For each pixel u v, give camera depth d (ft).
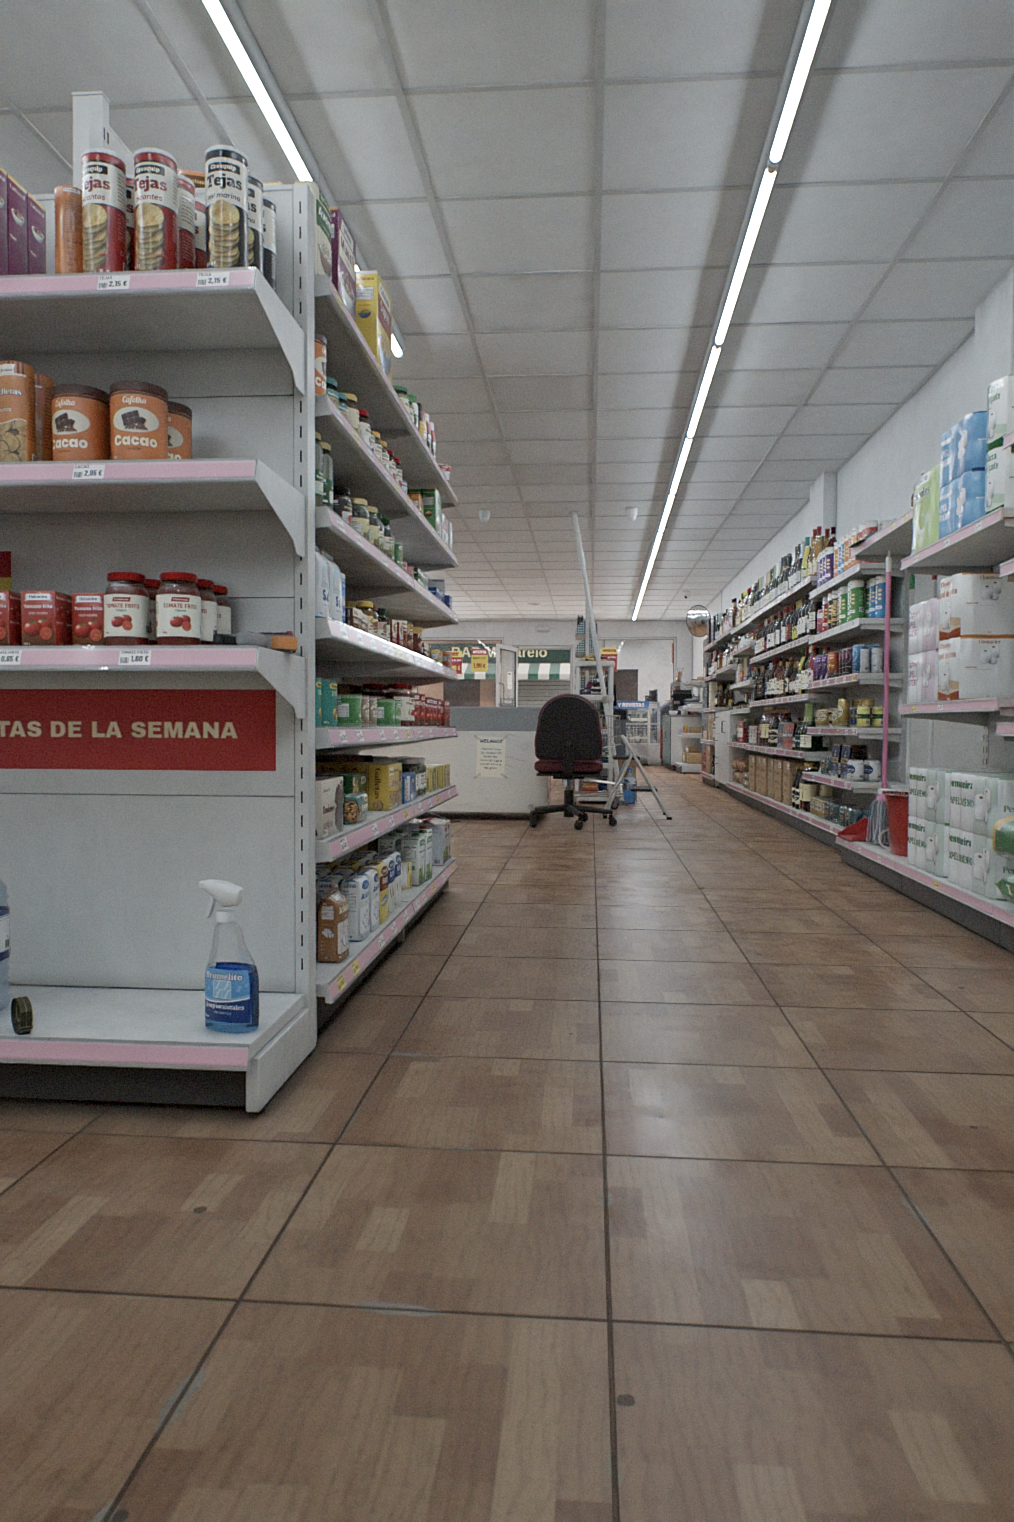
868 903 12.842
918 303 14.349
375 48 8.999
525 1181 4.962
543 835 20.568
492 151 10.601
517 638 58.127
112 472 5.718
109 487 5.986
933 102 9.731
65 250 5.938
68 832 6.830
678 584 42.942
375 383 8.661
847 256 12.923
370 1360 3.559
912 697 13.094
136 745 6.763
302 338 6.513
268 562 6.641
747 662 30.068
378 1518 2.851
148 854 6.788
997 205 11.646
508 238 12.498
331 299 6.841
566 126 10.151
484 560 36.956
